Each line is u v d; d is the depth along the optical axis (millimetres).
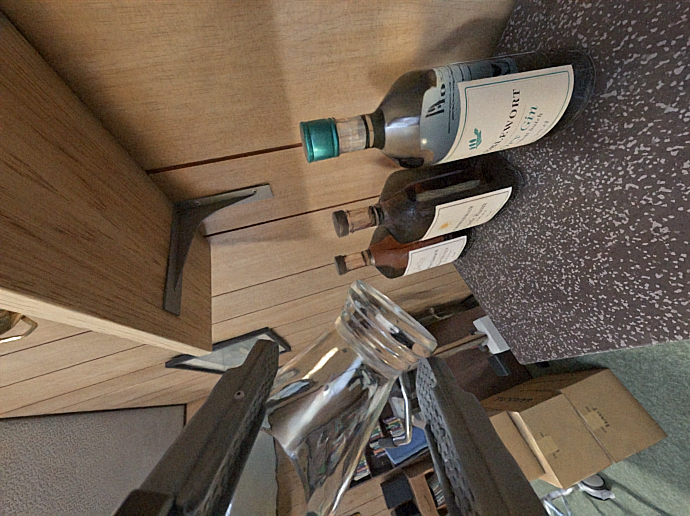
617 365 1009
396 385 771
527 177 285
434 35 262
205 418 78
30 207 149
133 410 1331
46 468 903
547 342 317
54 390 762
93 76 206
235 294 610
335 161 360
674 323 199
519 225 311
